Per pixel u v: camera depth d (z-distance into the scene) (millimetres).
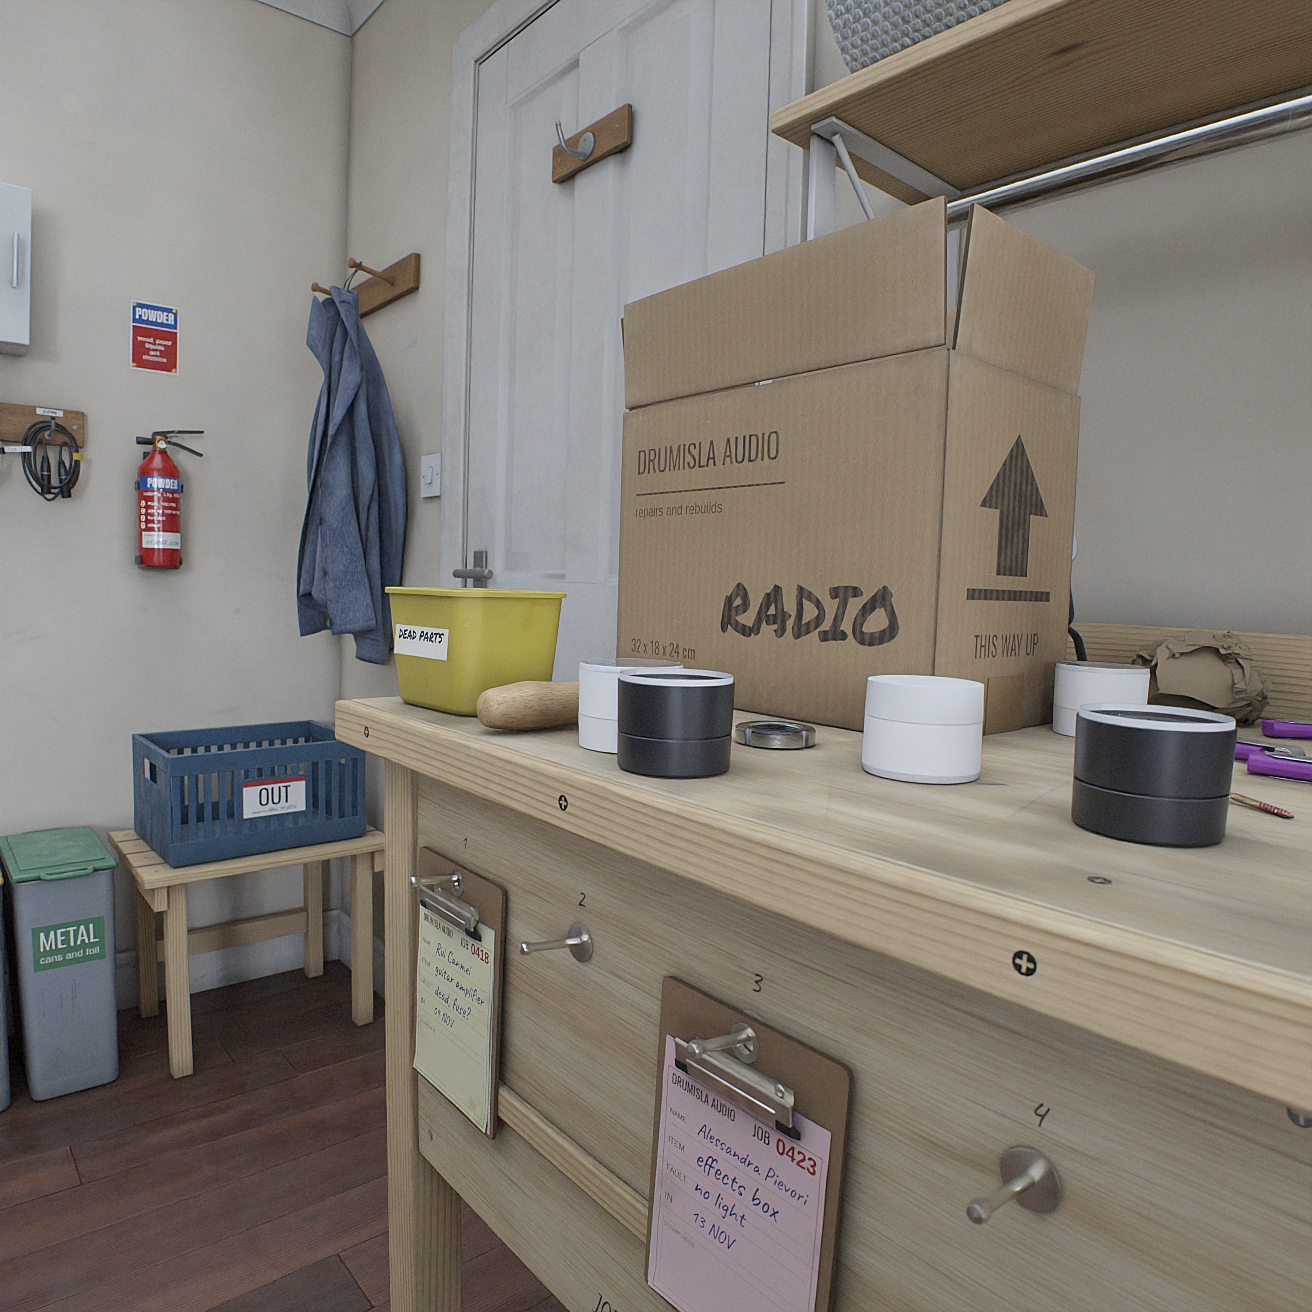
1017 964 263
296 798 1837
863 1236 352
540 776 454
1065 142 812
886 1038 342
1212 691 649
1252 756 475
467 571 1619
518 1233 557
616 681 484
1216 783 330
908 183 907
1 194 1607
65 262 1789
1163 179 778
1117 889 284
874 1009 346
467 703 597
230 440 2037
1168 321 782
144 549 1868
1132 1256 271
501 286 1628
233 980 2123
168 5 1859
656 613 741
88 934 1623
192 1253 1250
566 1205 514
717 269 1209
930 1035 327
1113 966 241
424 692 625
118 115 1822
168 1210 1336
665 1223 430
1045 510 618
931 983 326
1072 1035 286
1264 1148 243
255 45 1985
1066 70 695
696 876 368
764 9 1127
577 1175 492
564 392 1502
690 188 1251
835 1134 354
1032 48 669
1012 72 703
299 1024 1944
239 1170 1443
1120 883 290
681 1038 423
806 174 1075
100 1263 1216
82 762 1891
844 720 596
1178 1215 261
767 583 646
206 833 1721
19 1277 1175
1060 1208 290
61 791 1868
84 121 1783
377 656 1893
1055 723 608
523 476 1594
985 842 335
